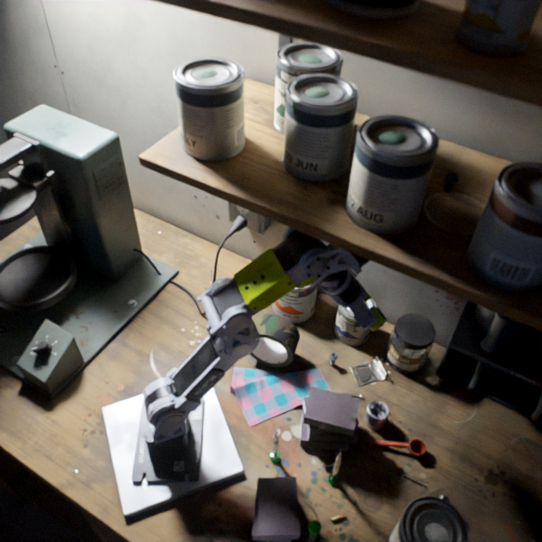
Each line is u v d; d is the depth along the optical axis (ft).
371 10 1.869
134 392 3.705
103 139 3.664
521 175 2.091
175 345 4.001
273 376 3.782
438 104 2.923
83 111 4.613
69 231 4.213
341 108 2.392
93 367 3.835
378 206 2.304
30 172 3.678
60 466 3.310
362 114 3.154
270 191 2.592
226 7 1.940
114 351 3.940
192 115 2.588
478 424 3.628
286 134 2.605
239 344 2.785
